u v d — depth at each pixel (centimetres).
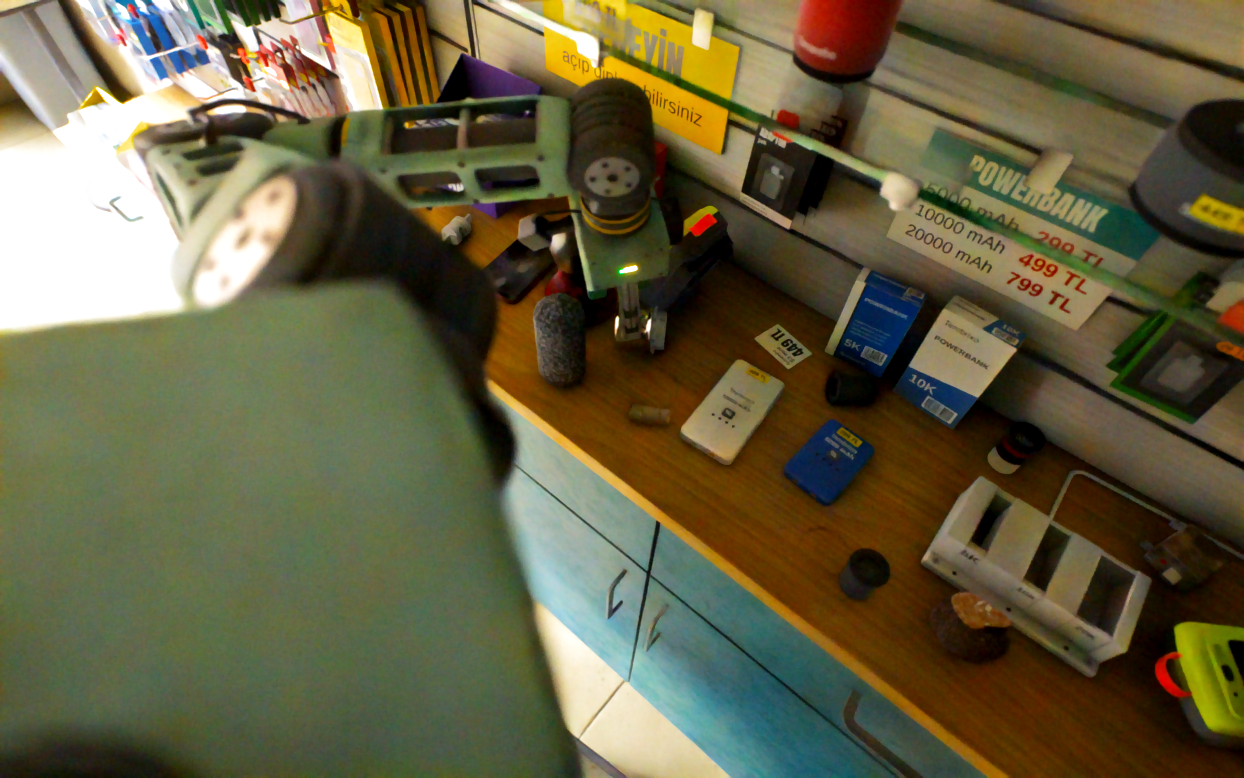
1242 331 50.2
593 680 142.2
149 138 46.3
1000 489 66.4
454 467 14.3
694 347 82.9
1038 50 53.6
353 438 14.6
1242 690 53.9
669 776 131.9
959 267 69.1
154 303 203.1
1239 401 59.7
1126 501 71.7
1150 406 65.3
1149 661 61.6
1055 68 53.6
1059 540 64.9
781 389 77.4
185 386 15.3
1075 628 59.7
